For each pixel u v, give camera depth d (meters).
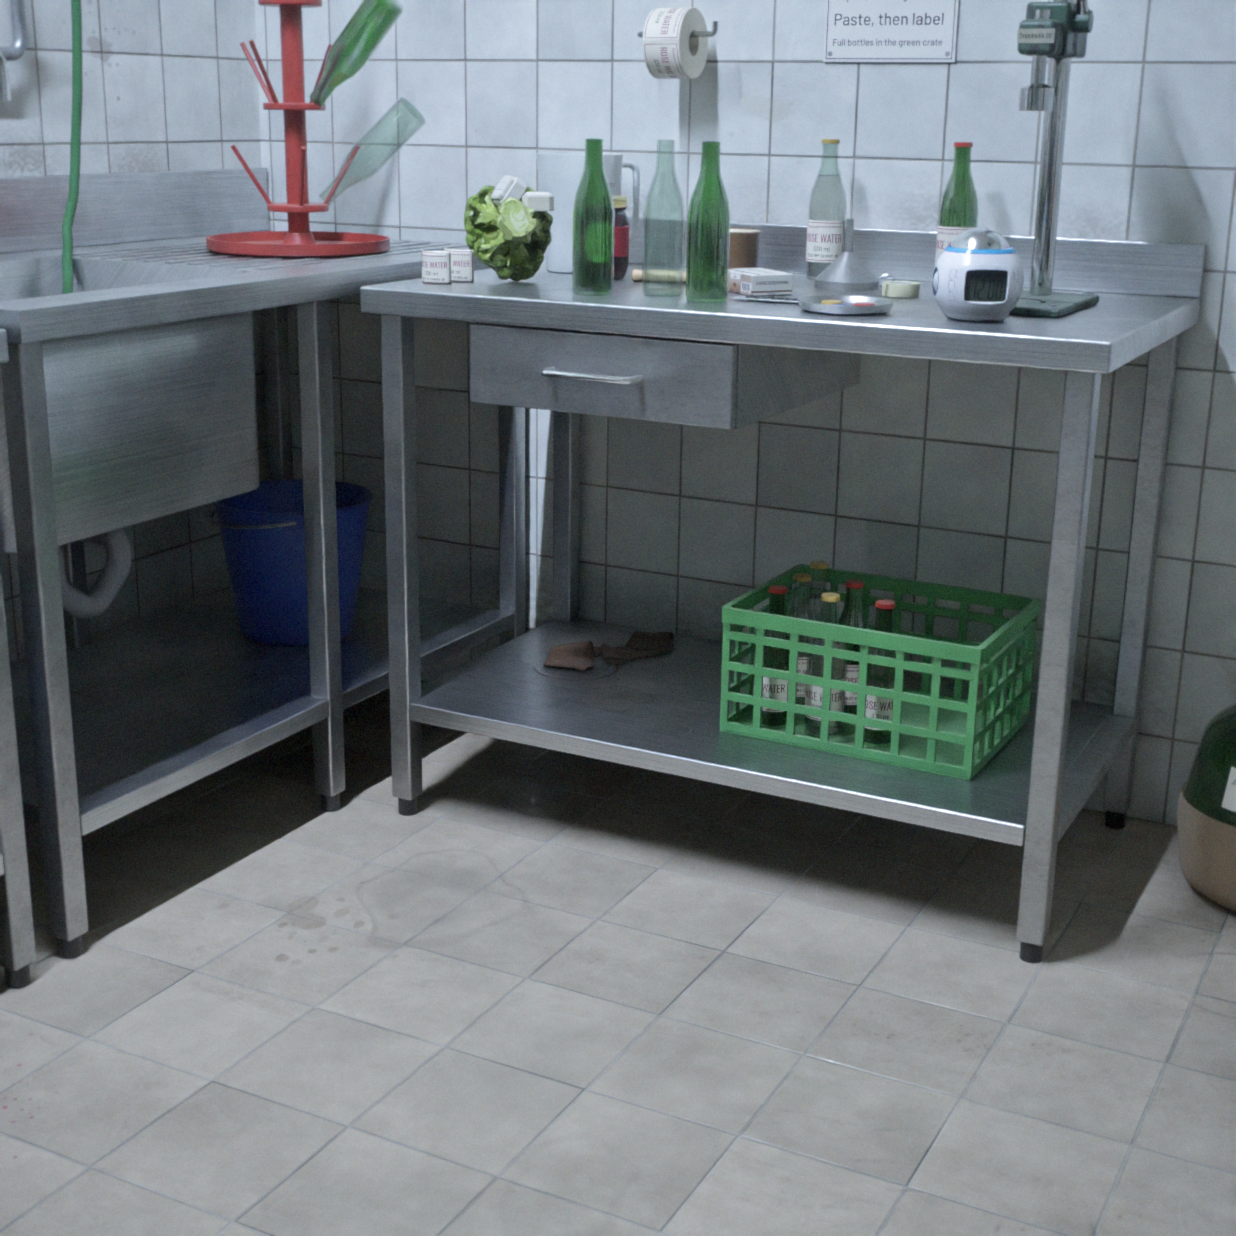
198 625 3.161
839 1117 2.007
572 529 3.177
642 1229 1.801
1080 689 2.860
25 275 2.732
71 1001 2.237
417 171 3.210
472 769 3.038
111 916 2.471
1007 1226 1.816
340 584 3.041
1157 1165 1.925
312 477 2.684
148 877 2.597
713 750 2.587
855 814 2.870
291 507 3.203
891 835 2.789
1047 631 2.246
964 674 2.449
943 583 2.926
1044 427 2.781
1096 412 2.174
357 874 2.618
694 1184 1.878
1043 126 2.443
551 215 2.670
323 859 2.668
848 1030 2.197
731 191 2.931
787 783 2.483
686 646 3.083
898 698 2.507
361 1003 2.244
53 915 2.331
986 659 2.450
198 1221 1.803
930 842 2.765
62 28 2.878
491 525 3.326
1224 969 2.369
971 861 2.697
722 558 3.111
